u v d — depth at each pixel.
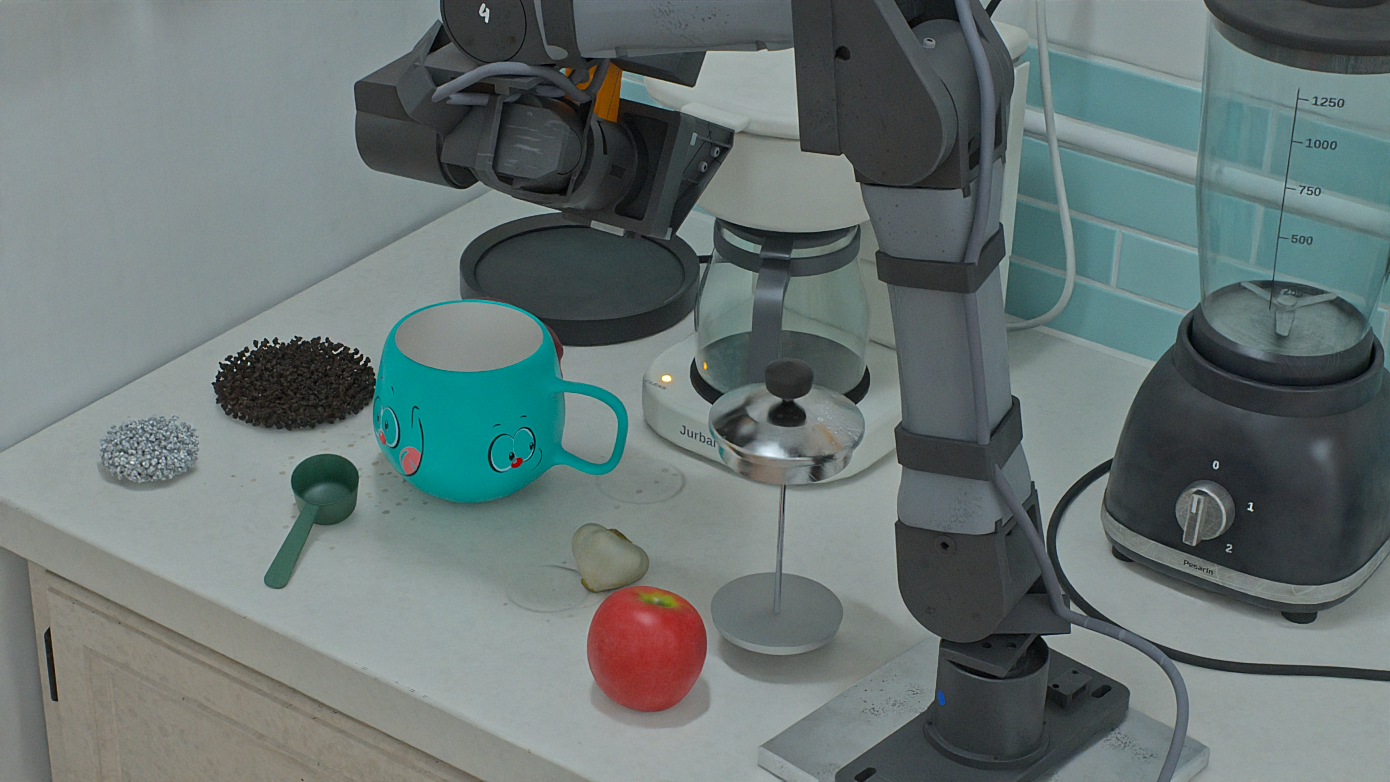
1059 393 1.863
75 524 1.685
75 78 1.723
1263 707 1.542
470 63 1.445
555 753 1.488
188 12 1.791
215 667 1.686
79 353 1.804
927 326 1.350
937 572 1.411
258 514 1.700
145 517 1.694
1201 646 1.595
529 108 1.436
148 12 1.760
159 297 1.854
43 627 1.817
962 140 1.296
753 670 1.562
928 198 1.313
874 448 1.752
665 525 1.700
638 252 2.006
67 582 1.754
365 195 2.012
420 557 1.660
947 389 1.360
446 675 1.551
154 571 1.641
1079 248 1.898
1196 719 1.530
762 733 1.509
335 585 1.631
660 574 1.650
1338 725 1.528
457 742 1.528
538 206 2.110
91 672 1.773
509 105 1.442
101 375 1.829
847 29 1.282
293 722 1.654
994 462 1.364
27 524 1.702
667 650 1.489
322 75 1.927
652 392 1.782
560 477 1.748
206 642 1.636
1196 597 1.641
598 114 1.503
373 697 1.558
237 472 1.745
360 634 1.585
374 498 1.720
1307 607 1.605
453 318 1.733
